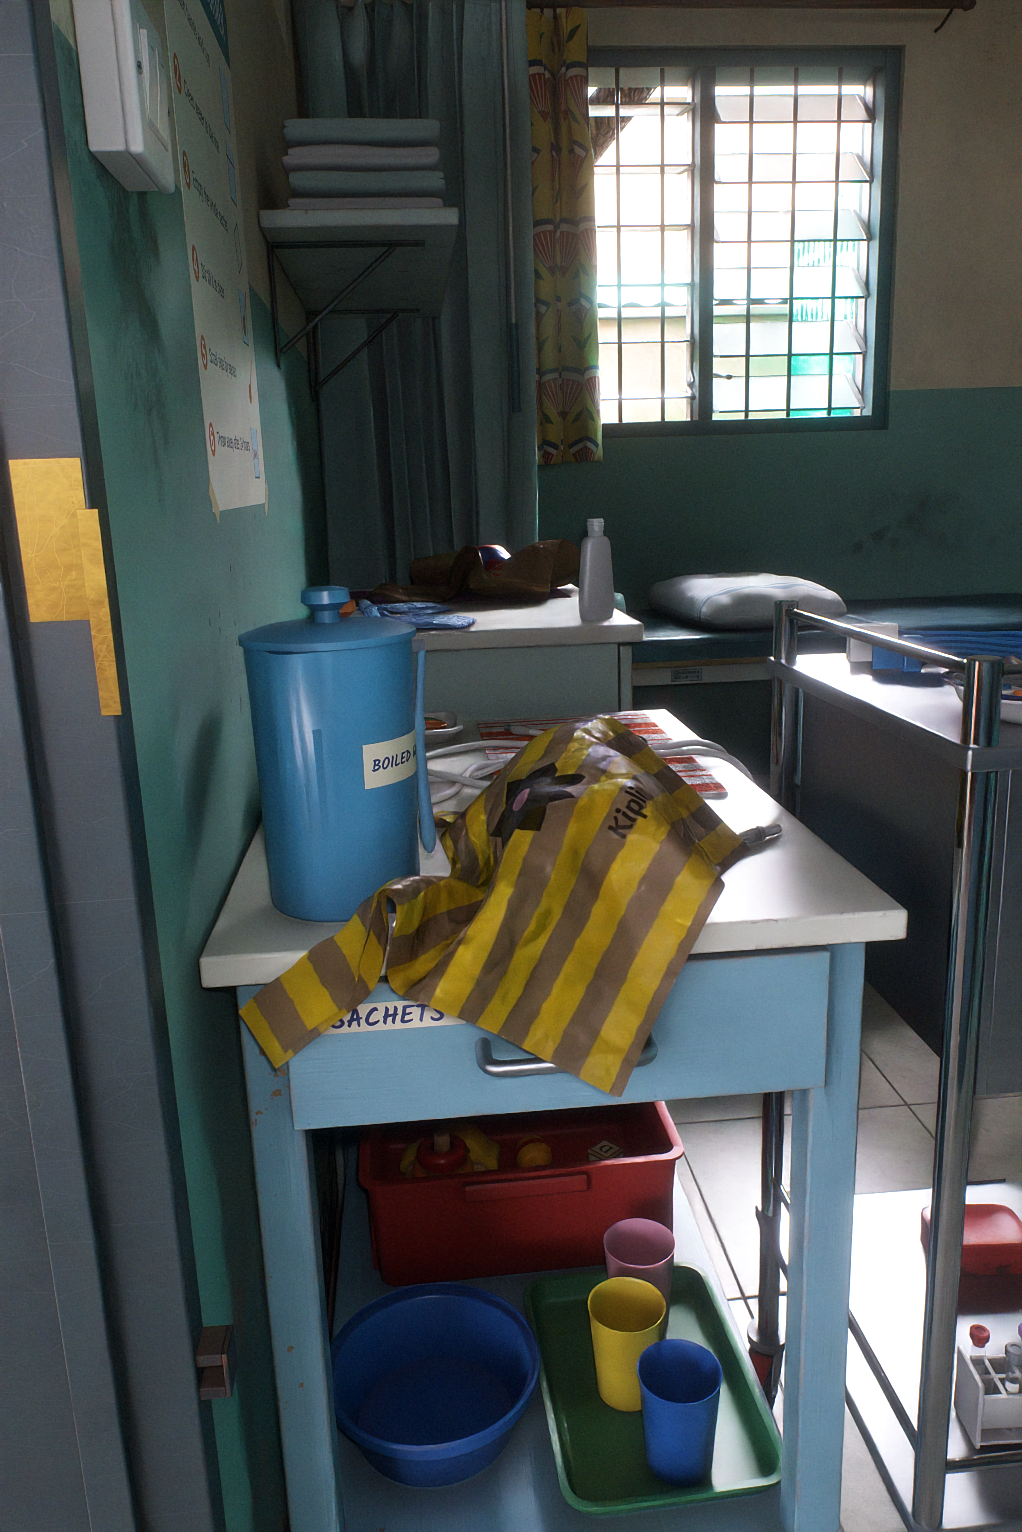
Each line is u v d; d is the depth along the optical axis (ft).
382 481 7.151
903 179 9.309
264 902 2.638
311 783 2.378
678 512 9.778
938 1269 2.570
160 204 2.493
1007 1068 2.485
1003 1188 4.029
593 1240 3.996
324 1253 4.676
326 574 6.846
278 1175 2.536
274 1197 2.548
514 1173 3.849
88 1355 2.128
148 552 2.198
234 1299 2.663
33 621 1.840
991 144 9.309
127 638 2.001
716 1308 3.704
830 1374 2.809
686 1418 3.041
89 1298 2.100
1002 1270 3.588
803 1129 2.674
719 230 9.538
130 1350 2.179
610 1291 3.512
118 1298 2.150
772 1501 3.088
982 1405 2.922
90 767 1.907
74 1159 2.031
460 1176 3.842
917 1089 6.209
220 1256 2.526
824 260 18.273
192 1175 2.288
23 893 1.908
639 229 9.533
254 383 3.913
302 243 4.547
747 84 9.466
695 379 9.700
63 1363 2.172
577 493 9.660
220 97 3.471
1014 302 9.626
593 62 8.946
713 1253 4.946
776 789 3.558
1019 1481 2.858
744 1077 2.531
